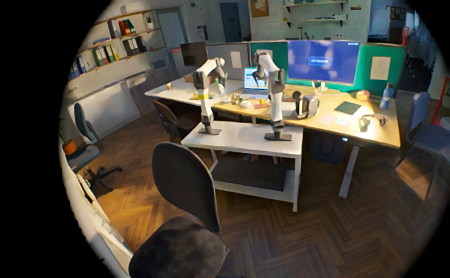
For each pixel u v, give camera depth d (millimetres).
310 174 1856
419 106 1430
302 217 1469
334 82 1509
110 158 2427
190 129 2032
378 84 1572
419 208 1360
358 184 1680
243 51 2163
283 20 3726
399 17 8312
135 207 1682
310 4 3327
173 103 2345
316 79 1581
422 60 5640
